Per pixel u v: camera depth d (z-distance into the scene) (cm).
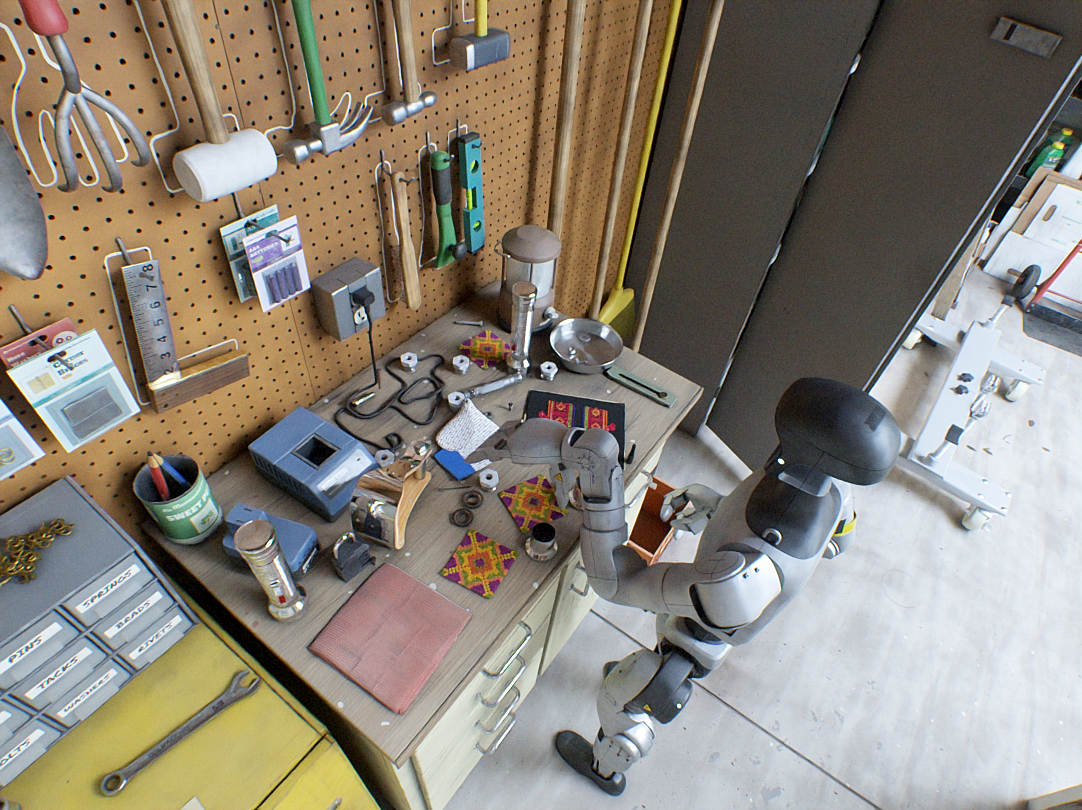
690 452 231.9
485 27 92.7
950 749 167.4
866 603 196.1
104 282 70.3
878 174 144.8
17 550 66.7
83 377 67.3
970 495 213.0
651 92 161.3
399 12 80.6
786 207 165.4
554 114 129.6
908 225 143.0
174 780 73.3
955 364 254.8
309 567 90.2
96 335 66.0
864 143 145.0
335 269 99.3
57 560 67.8
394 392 115.8
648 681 103.2
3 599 64.2
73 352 64.9
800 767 160.6
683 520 123.2
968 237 134.7
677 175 146.6
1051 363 296.9
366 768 122.3
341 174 91.3
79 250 66.3
